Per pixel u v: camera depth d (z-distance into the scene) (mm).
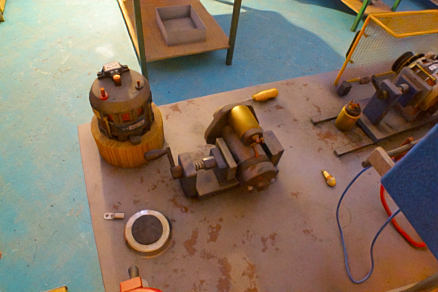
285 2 3148
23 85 2002
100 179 642
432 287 214
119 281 515
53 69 2131
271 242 587
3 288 1196
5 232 1353
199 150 715
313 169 709
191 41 2132
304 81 919
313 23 2904
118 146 608
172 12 2293
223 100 830
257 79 2237
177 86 2110
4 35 2376
